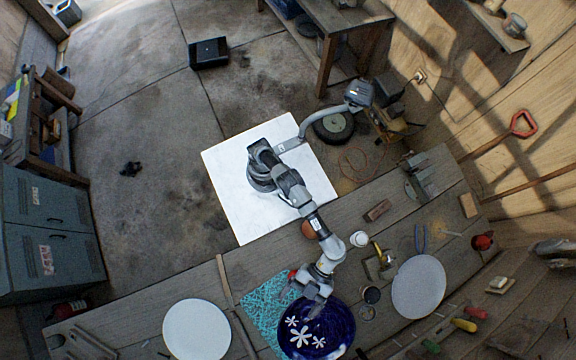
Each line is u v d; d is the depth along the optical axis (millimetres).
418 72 1403
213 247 1694
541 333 363
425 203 968
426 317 809
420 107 1574
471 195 979
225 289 858
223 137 1934
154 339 799
